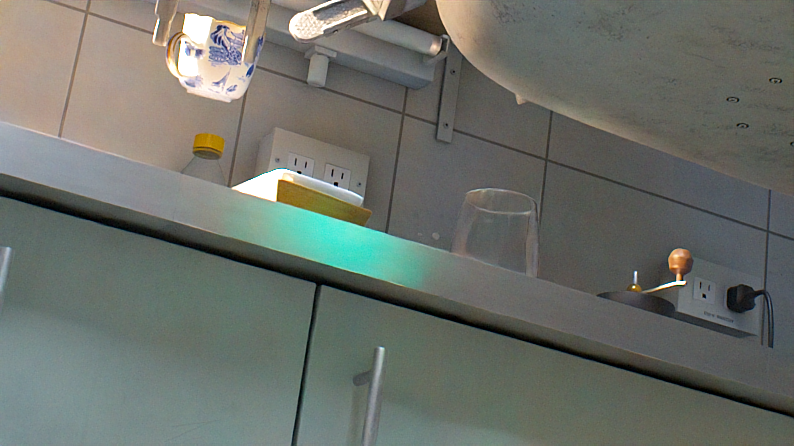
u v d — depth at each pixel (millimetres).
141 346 1564
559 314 1710
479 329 1714
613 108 1421
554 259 2388
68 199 1551
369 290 1670
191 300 1597
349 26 1893
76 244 1566
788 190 1534
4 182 1533
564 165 2439
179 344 1580
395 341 1672
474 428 1681
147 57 2219
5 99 2124
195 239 1603
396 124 2344
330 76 2323
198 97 2233
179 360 1575
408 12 2355
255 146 2247
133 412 1544
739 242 2529
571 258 2400
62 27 2182
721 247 2513
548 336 1724
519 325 1705
